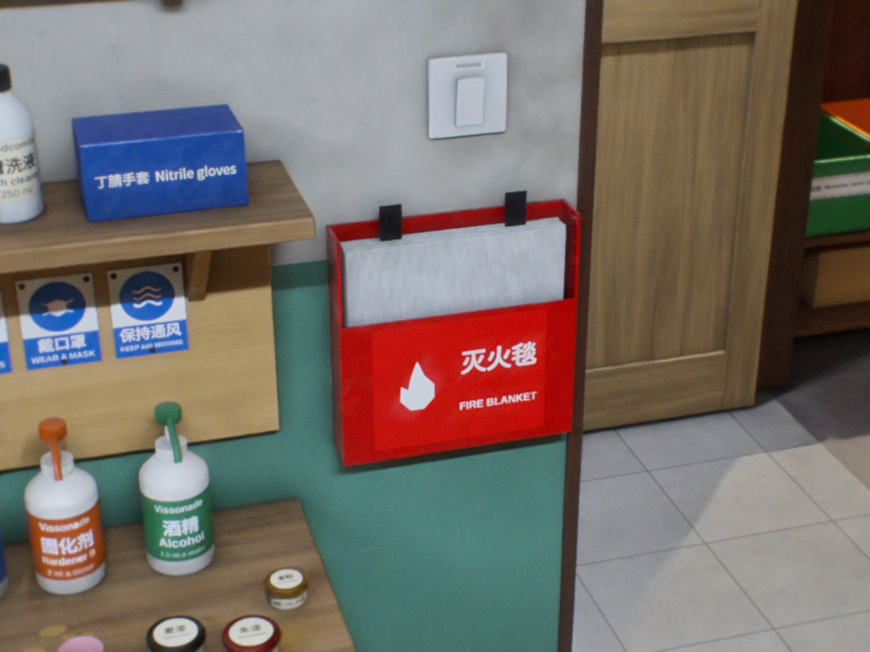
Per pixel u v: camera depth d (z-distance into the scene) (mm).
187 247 1347
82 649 1414
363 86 1512
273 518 1655
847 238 3687
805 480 3331
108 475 1619
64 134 1446
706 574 3009
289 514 1662
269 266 1546
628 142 3222
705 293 3449
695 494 3279
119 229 1346
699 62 3188
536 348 1646
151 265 1508
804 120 3407
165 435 1519
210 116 1402
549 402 1683
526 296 1628
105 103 1444
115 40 1421
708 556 3066
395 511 1748
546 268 1620
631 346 3453
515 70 1552
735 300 3469
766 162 3331
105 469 1615
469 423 1663
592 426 3507
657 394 3521
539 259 1613
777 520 3186
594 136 1608
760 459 3412
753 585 2976
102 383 1548
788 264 3566
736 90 3243
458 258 1584
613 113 3181
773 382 3707
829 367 3822
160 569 1556
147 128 1370
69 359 1524
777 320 3629
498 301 1621
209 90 1468
